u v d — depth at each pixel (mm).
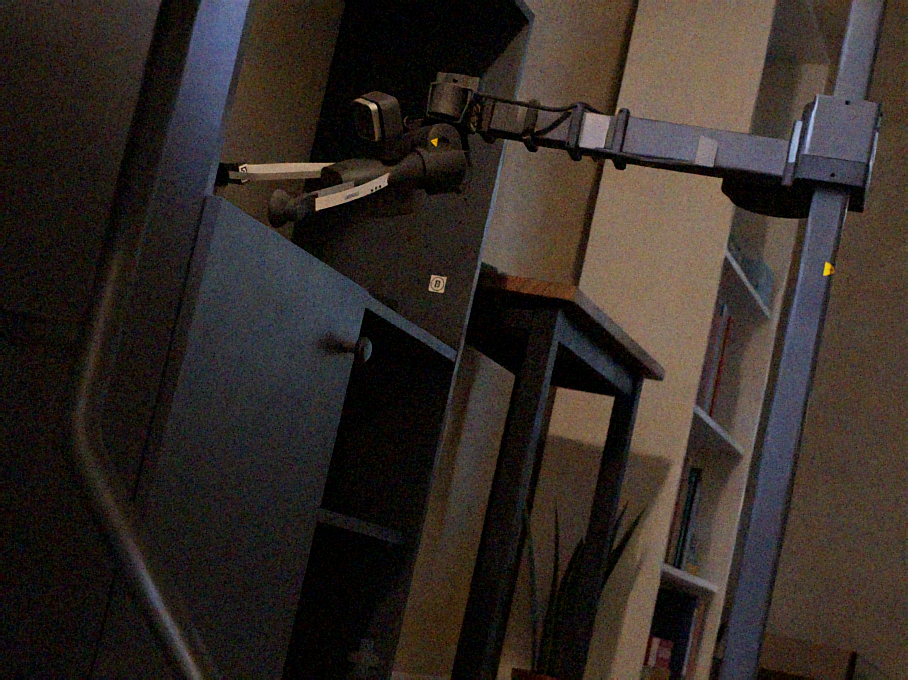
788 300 5490
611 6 3890
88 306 1100
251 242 1768
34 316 1113
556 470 3867
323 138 2557
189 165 1712
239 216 1735
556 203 3747
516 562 3889
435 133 2035
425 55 2532
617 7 3934
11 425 1717
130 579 1055
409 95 2528
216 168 1716
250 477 1849
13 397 1723
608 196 3950
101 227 1729
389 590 2397
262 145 2417
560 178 3746
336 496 2446
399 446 2432
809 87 4670
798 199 2060
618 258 3916
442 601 3470
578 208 3901
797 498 5367
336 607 2415
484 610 2764
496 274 2833
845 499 5323
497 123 2116
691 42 3960
